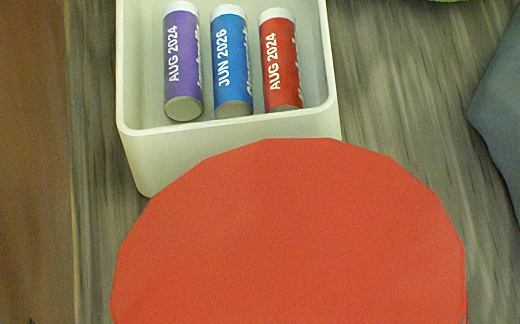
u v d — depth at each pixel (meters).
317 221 0.413
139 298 0.404
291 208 0.417
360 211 0.413
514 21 0.521
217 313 0.398
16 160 0.729
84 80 0.542
